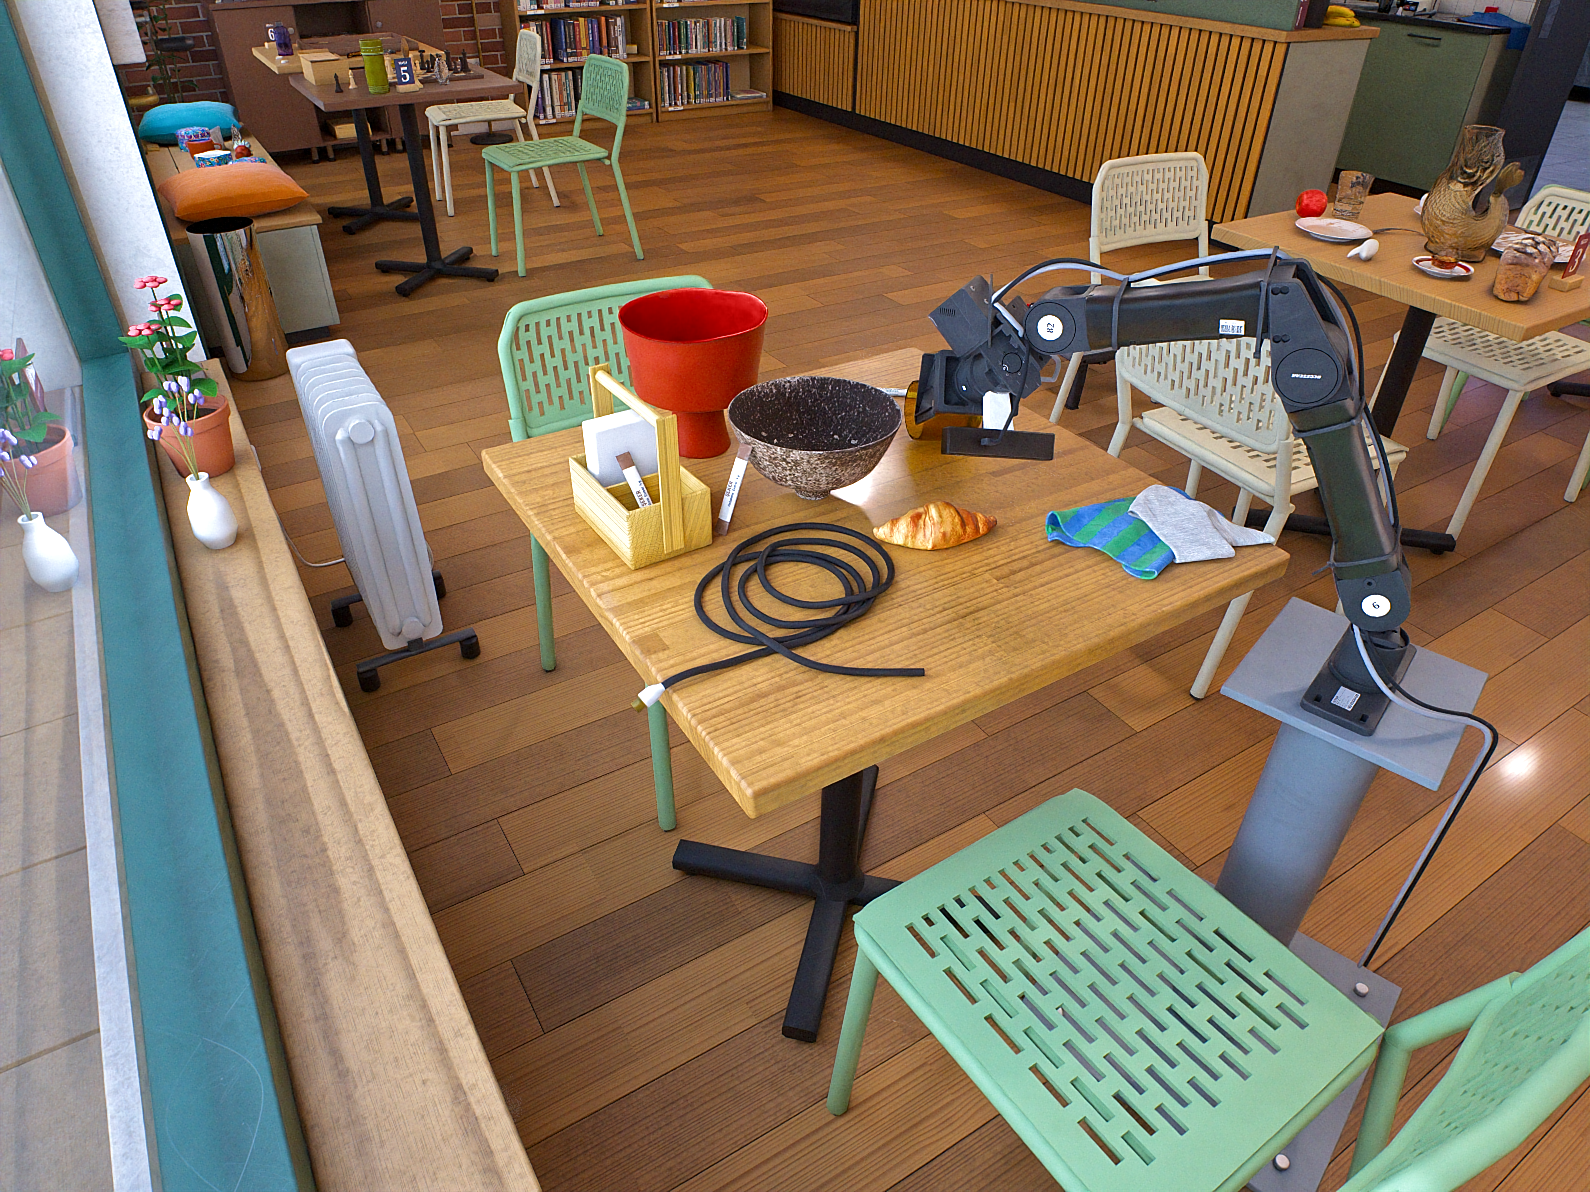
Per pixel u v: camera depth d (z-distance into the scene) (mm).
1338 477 975
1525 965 1540
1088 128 5044
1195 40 4391
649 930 1583
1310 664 1122
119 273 1635
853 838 1526
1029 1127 896
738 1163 1294
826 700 905
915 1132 1330
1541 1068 613
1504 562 2488
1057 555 1104
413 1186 654
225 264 3040
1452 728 1038
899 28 5986
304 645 1116
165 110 4265
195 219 3206
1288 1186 1259
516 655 2134
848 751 854
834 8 6449
